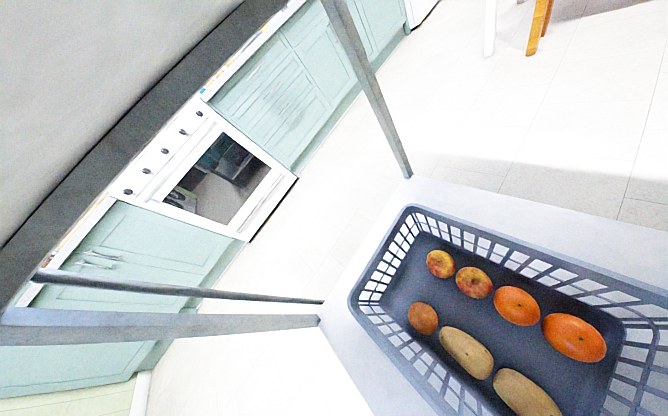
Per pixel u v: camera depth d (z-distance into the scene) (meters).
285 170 1.520
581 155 0.611
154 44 0.139
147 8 0.103
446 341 0.372
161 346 1.386
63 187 0.181
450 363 0.382
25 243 0.174
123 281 0.283
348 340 0.524
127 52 0.119
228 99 1.148
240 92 1.179
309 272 1.019
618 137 0.577
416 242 0.555
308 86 1.465
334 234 1.066
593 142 0.610
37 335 0.193
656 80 0.593
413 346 0.435
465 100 1.047
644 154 0.522
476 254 0.439
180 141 1.016
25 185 0.129
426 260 0.519
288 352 0.833
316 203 1.328
